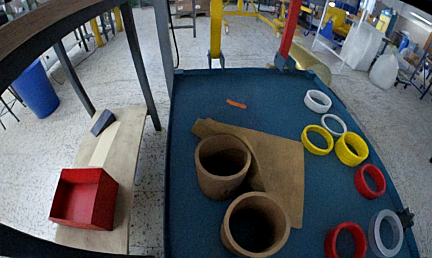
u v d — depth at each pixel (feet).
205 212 0.959
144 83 2.737
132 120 2.957
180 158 1.202
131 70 5.591
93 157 2.394
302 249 0.800
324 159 1.219
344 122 1.516
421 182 2.723
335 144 1.298
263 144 1.301
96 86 4.969
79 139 3.486
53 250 0.527
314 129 1.397
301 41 8.591
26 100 3.193
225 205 0.992
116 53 6.764
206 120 0.847
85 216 1.766
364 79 6.261
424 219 2.020
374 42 5.542
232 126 1.411
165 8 2.271
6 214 1.868
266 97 1.701
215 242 0.844
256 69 1.956
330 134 1.311
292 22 1.596
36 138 3.409
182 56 6.281
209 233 0.877
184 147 1.266
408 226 0.627
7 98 4.920
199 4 10.499
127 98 4.509
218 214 0.953
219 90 1.746
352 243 0.778
